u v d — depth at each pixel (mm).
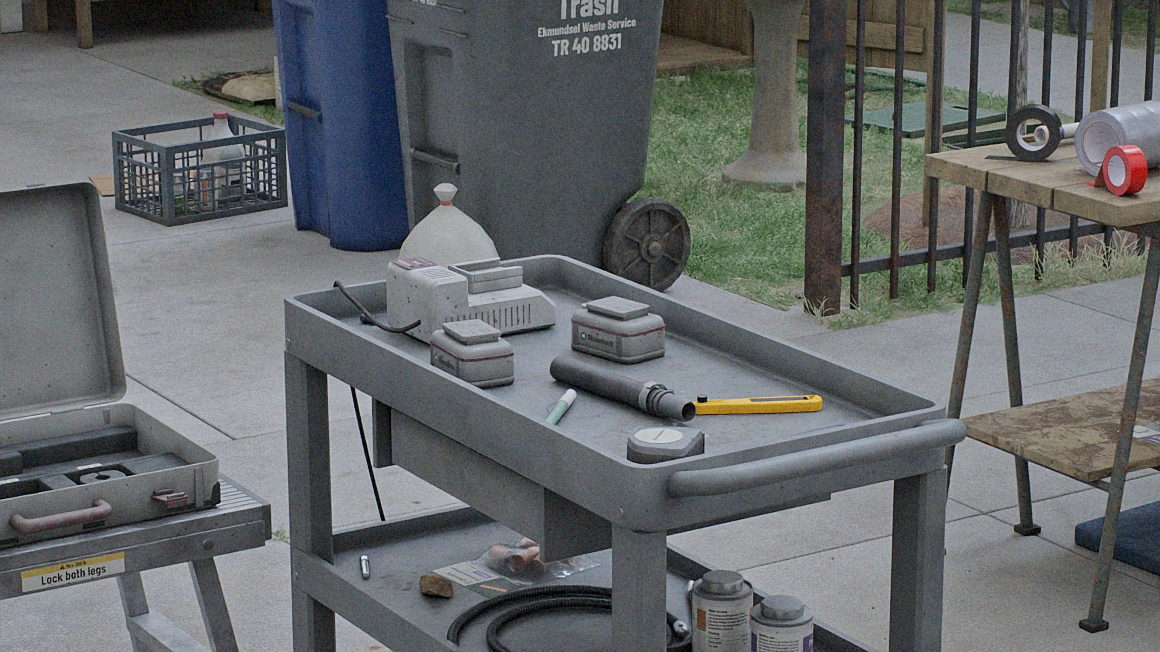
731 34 10250
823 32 6564
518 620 3527
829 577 4997
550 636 3474
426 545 3801
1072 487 5481
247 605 4876
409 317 3599
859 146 6695
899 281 6959
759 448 3008
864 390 3277
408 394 3359
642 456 3033
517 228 6718
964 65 10160
